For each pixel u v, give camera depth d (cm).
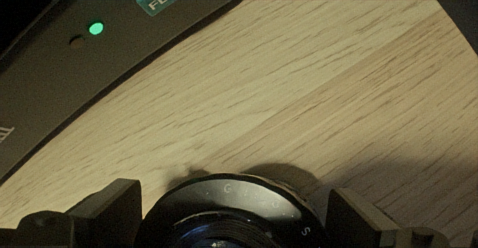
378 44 13.7
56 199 15.9
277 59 14.6
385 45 13.6
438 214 11.9
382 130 13.1
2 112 11.5
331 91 13.8
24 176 16.7
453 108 12.5
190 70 15.4
